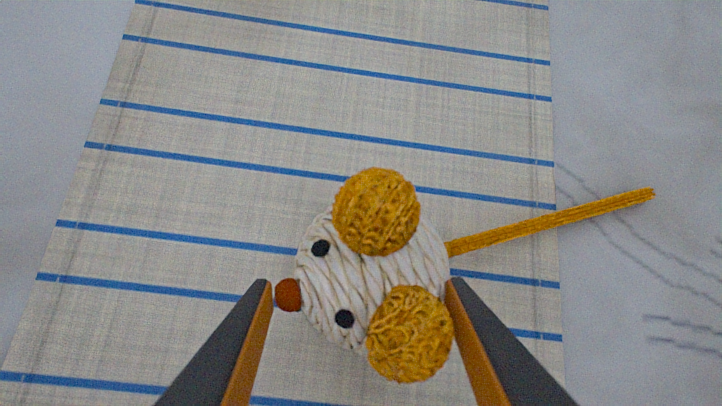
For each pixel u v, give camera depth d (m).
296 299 0.118
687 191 0.185
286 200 0.166
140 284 0.151
